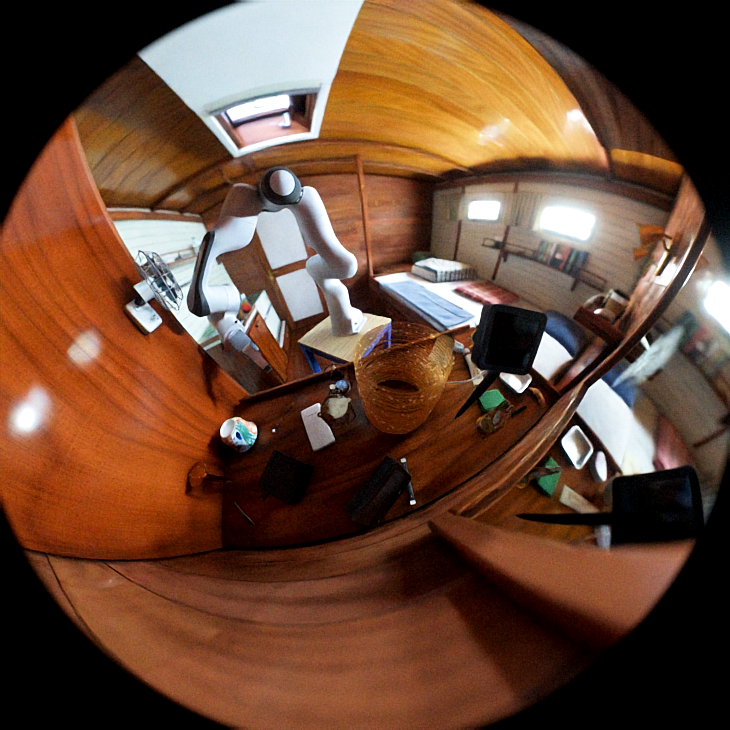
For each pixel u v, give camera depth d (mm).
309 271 585
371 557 127
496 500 111
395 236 1907
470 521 91
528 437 266
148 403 203
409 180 1341
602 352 182
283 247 1626
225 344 443
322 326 867
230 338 416
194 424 321
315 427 423
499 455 296
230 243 297
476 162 658
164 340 279
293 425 452
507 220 871
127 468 112
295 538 242
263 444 415
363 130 486
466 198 1152
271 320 1830
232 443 353
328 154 762
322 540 247
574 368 397
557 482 63
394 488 272
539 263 839
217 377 481
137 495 107
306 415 453
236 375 1266
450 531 92
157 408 223
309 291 2173
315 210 362
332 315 703
